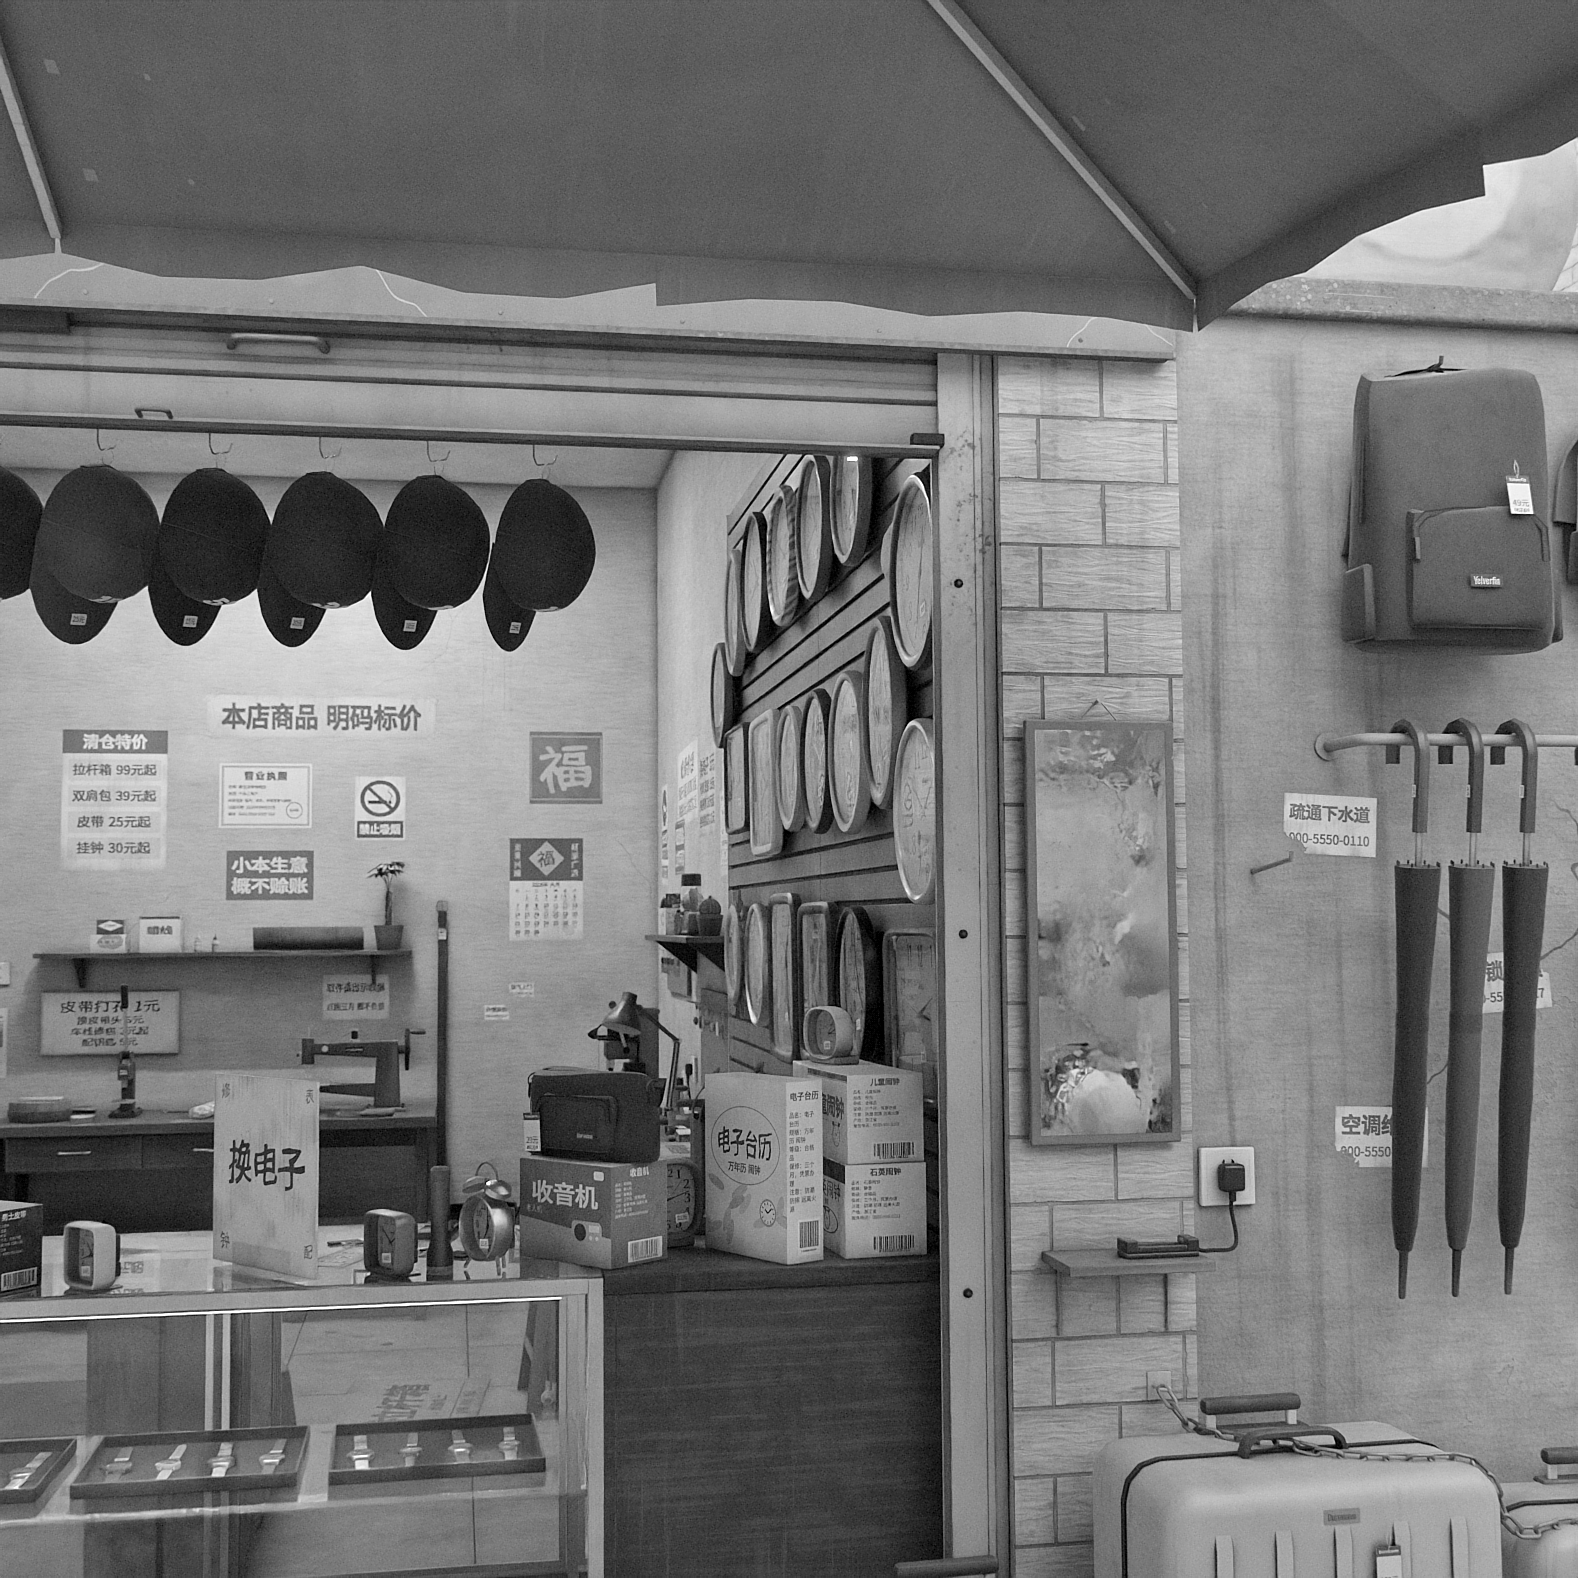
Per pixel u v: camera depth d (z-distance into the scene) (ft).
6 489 9.132
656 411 9.150
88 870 24.693
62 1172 22.793
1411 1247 9.178
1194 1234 9.229
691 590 22.471
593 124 7.302
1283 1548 8.000
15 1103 23.052
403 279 8.737
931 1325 9.371
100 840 24.743
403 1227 9.042
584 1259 9.334
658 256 8.251
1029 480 9.339
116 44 6.803
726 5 6.710
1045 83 7.177
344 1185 24.997
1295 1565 8.023
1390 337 9.731
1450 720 9.647
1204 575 9.466
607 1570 9.021
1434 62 5.914
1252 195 7.450
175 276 7.901
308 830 25.220
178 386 8.765
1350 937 9.473
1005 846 9.193
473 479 25.692
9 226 7.789
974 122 7.468
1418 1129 9.099
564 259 8.187
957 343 9.178
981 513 9.357
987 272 8.500
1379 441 9.140
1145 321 8.678
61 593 9.312
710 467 20.852
